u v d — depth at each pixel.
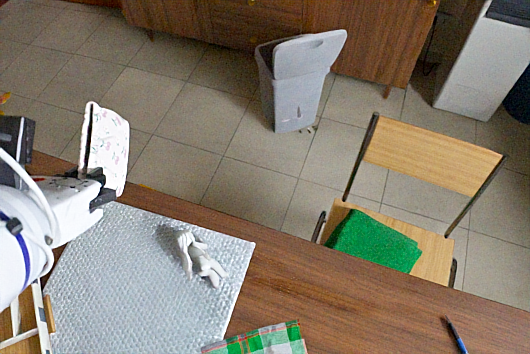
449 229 1.085
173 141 1.849
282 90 1.571
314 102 1.723
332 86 2.021
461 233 1.583
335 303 0.722
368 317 0.708
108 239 0.792
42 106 1.987
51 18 2.397
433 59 2.083
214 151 1.816
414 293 0.729
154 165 1.779
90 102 0.497
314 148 1.816
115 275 0.753
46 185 0.384
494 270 1.497
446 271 1.054
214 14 1.802
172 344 0.686
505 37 1.436
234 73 2.081
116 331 0.698
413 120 1.895
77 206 0.374
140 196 0.847
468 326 0.694
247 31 1.823
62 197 0.363
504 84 1.626
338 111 1.932
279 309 0.718
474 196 0.962
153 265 0.762
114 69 2.114
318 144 1.828
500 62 1.542
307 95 1.651
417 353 0.673
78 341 0.687
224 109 1.950
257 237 0.792
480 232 1.583
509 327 0.689
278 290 0.736
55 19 2.389
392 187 1.701
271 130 1.876
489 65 1.578
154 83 2.051
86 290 0.737
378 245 1.063
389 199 1.670
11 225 0.258
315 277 0.748
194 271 0.755
